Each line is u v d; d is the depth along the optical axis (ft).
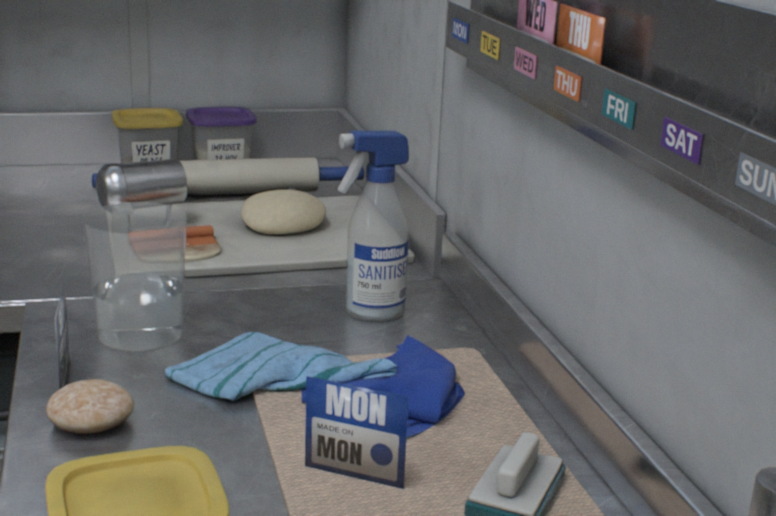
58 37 6.591
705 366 2.928
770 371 2.638
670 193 3.067
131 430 3.596
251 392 3.886
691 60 2.899
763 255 2.643
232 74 6.928
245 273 5.150
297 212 5.498
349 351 4.244
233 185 6.119
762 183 2.434
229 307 4.606
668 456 3.150
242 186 6.136
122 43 6.695
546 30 3.634
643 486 3.155
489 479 3.244
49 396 3.795
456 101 4.890
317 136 7.151
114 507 2.524
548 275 3.953
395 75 5.888
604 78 3.187
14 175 6.540
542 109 3.901
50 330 4.312
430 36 5.229
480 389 3.952
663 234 3.117
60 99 6.720
